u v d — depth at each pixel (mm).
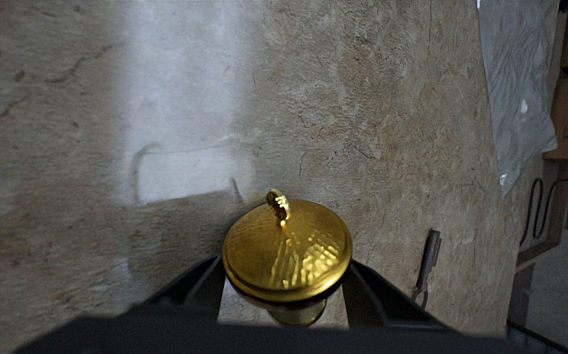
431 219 260
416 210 242
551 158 833
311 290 83
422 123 229
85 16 94
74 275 101
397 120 208
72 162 97
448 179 271
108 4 97
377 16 180
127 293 113
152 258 117
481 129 303
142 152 109
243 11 126
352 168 185
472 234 326
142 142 109
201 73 119
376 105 191
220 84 124
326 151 169
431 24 219
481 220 338
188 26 113
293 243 97
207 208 128
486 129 311
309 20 149
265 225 111
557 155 819
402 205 227
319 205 128
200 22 116
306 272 87
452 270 305
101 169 102
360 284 85
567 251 1099
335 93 167
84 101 97
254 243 102
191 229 125
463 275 326
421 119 228
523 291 1231
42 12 88
